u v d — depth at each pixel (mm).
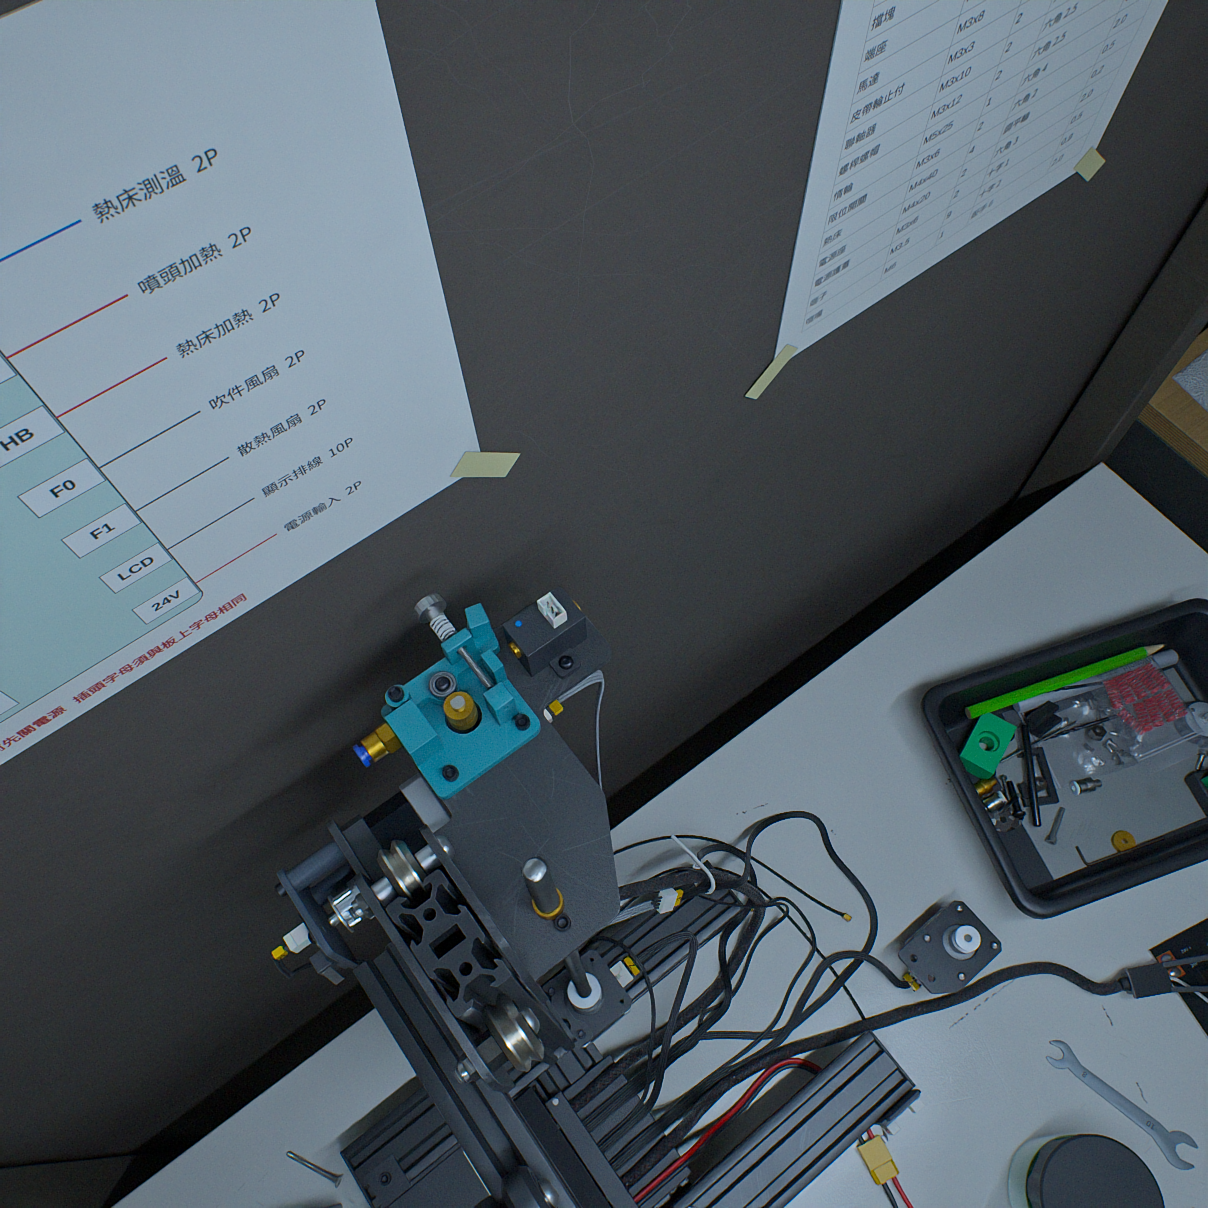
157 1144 846
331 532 367
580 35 274
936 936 708
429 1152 655
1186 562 866
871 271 477
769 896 754
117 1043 617
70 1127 678
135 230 235
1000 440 850
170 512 309
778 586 766
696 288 399
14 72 196
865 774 796
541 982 737
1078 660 791
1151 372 804
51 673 330
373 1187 645
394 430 346
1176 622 799
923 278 522
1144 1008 722
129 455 283
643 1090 707
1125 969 711
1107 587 858
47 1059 569
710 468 532
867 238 451
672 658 735
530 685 393
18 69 196
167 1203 685
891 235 463
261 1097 710
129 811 426
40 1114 625
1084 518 886
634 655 678
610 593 574
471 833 370
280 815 521
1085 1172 624
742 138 348
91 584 311
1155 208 662
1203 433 919
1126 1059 709
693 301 405
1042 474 974
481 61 261
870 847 773
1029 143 481
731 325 437
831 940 745
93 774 390
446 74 257
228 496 320
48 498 277
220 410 292
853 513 747
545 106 285
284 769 486
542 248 327
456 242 302
